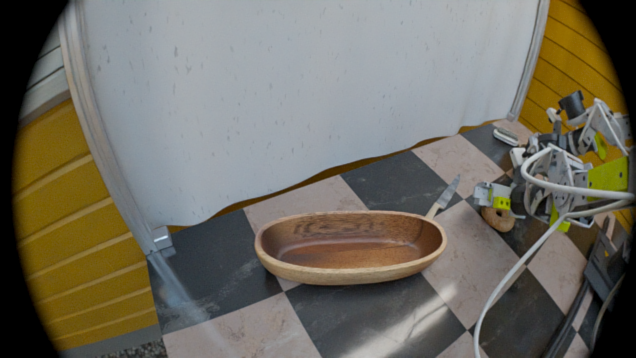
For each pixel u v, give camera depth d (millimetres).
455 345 356
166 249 451
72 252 531
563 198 277
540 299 397
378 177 618
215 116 411
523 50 716
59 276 528
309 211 539
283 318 388
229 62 370
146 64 291
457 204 572
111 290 691
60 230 477
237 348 346
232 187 517
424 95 609
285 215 529
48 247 466
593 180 216
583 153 412
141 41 268
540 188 355
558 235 511
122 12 231
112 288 689
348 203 559
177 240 468
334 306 407
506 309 392
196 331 355
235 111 426
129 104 320
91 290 637
